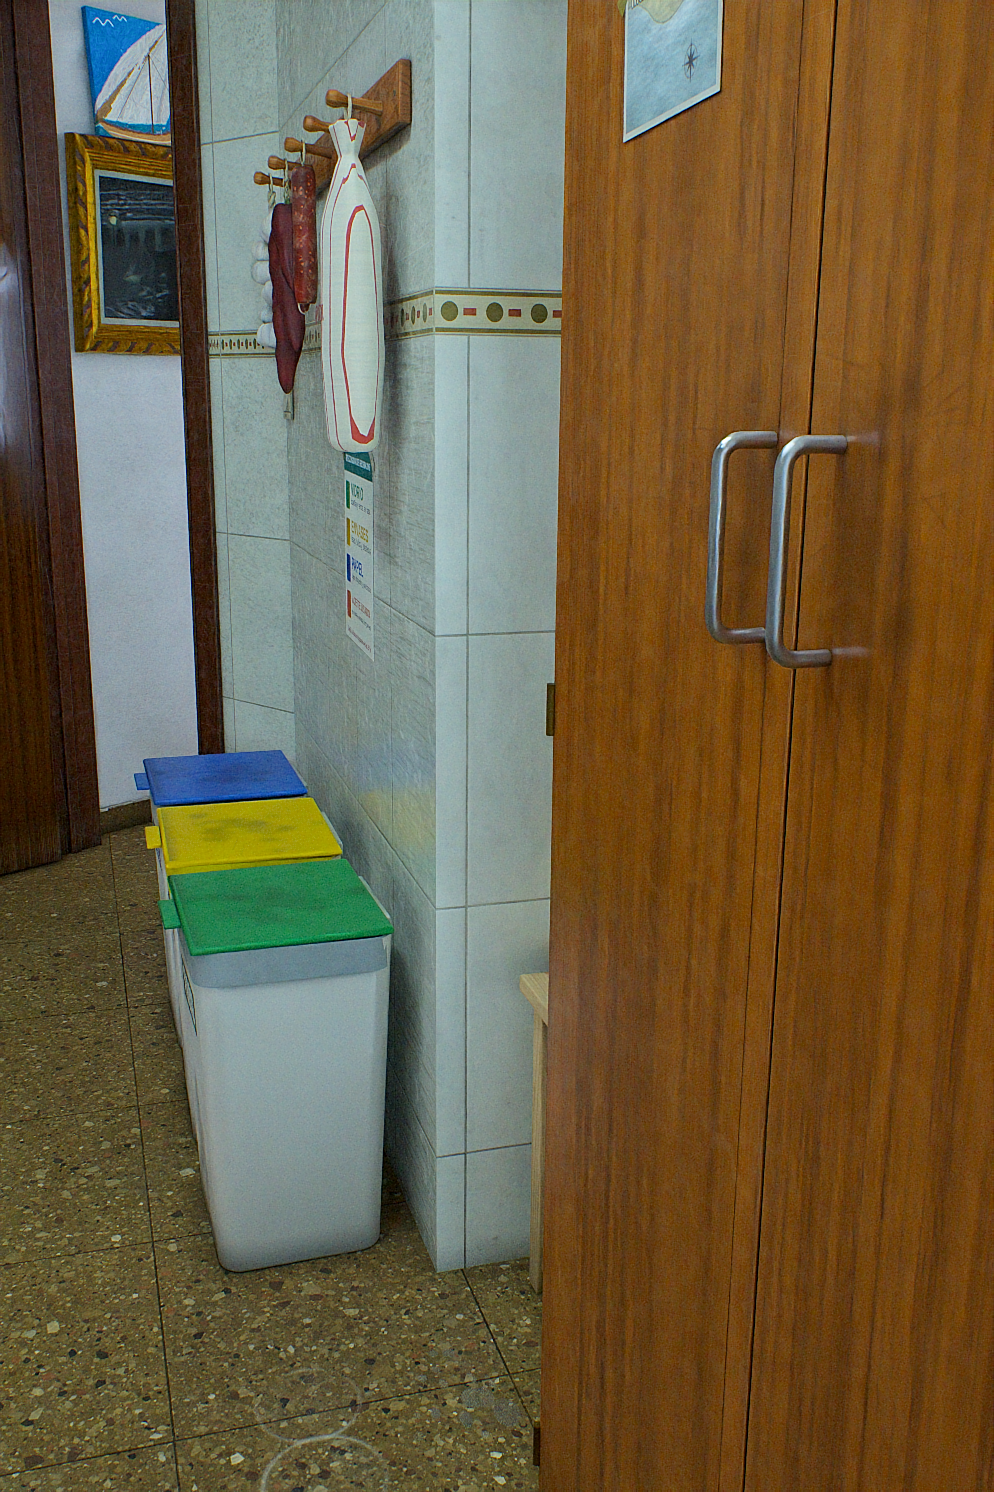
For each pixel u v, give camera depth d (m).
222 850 2.110
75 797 3.560
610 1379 1.133
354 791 2.250
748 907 0.840
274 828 2.219
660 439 0.921
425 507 1.684
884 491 0.672
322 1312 1.807
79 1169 2.134
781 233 0.751
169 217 3.574
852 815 0.719
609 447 1.008
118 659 3.701
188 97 2.692
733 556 0.830
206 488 2.871
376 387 1.722
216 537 2.899
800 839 0.774
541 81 1.559
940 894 0.648
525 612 1.702
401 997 1.999
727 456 0.764
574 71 1.029
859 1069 0.728
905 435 0.652
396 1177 2.117
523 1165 1.890
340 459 2.187
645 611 0.963
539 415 1.649
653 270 0.914
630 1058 1.044
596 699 1.066
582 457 1.062
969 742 0.620
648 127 0.905
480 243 1.581
